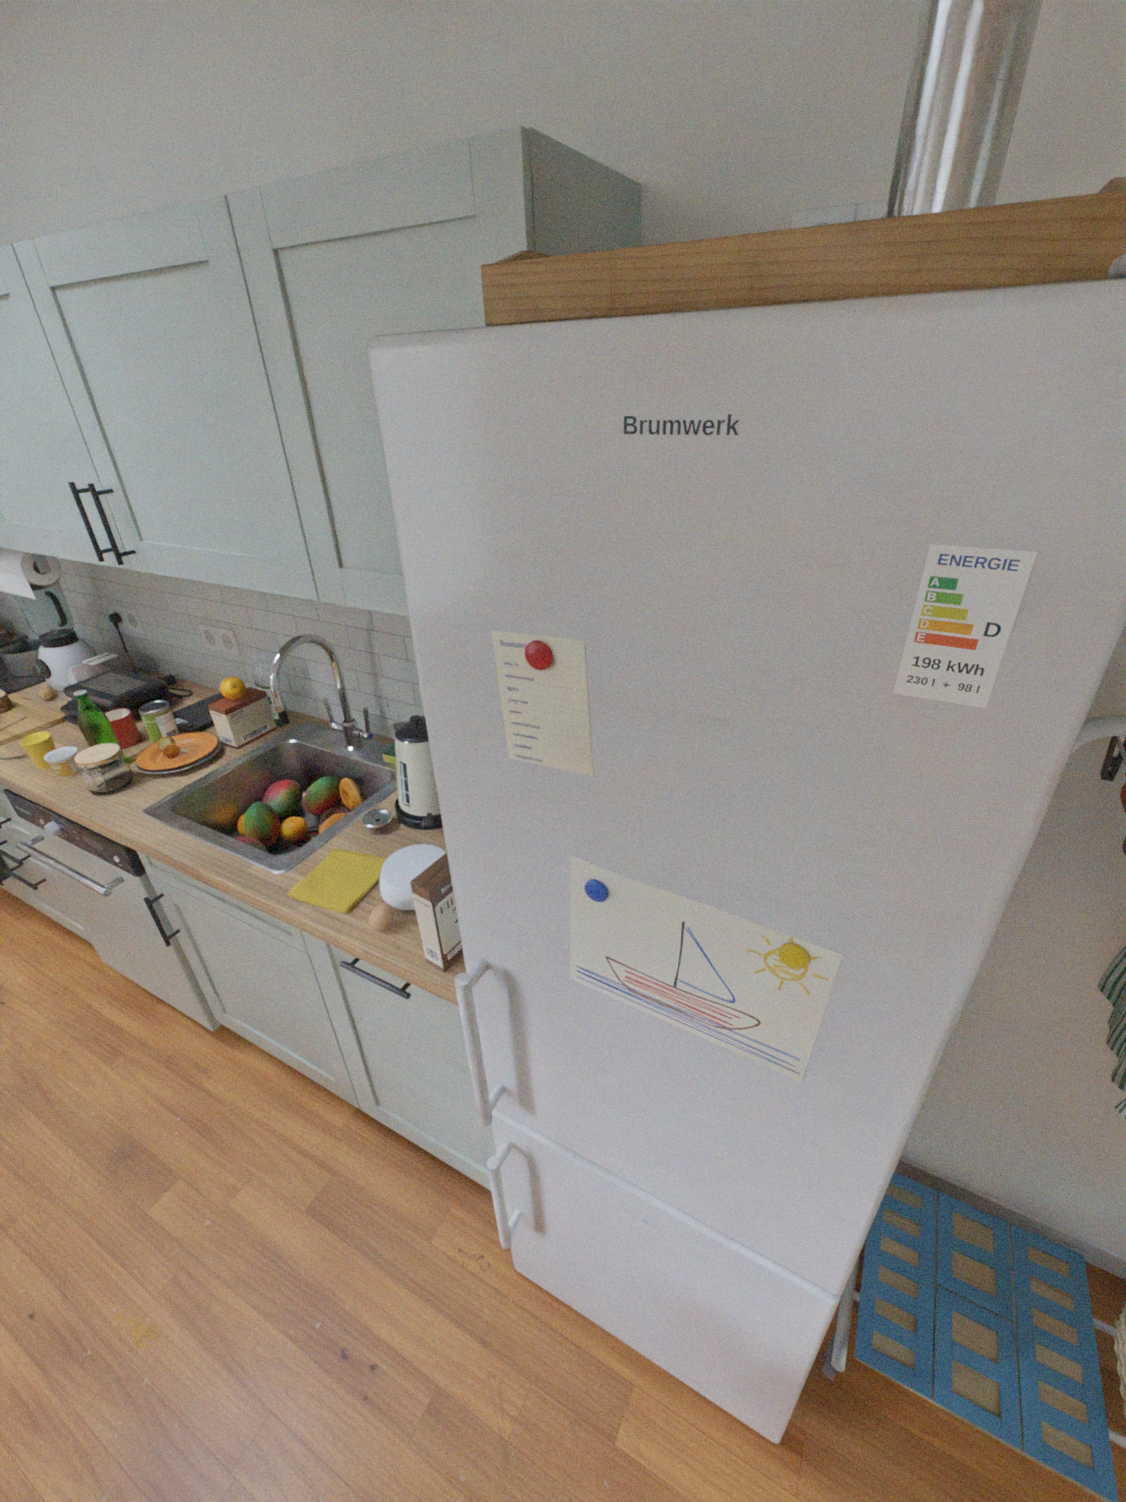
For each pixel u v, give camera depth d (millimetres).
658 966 752
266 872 1355
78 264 1118
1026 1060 1325
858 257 444
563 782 692
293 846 1699
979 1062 1383
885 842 543
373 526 1078
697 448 472
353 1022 1467
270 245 920
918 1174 1609
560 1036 924
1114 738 822
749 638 519
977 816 497
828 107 826
